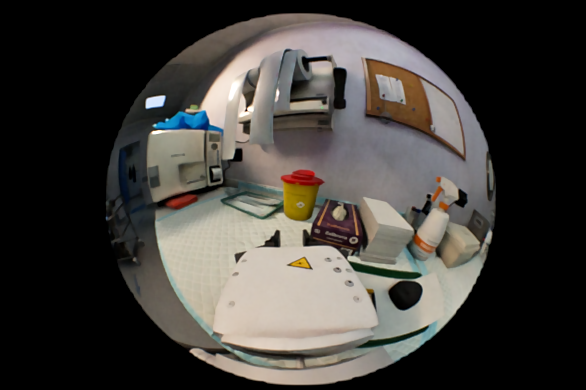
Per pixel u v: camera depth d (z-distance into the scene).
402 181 0.317
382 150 0.318
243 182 0.608
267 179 0.556
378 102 0.245
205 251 0.187
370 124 0.302
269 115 0.225
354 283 0.051
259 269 0.065
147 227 0.734
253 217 0.368
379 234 0.194
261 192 0.577
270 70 0.165
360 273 0.181
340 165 0.400
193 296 0.080
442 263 0.124
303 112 0.301
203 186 0.491
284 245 0.261
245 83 0.253
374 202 0.317
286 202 0.369
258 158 0.537
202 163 0.455
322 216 0.287
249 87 0.280
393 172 0.324
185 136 0.296
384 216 0.220
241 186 0.630
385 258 0.198
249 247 0.236
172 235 0.183
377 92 0.226
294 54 0.130
